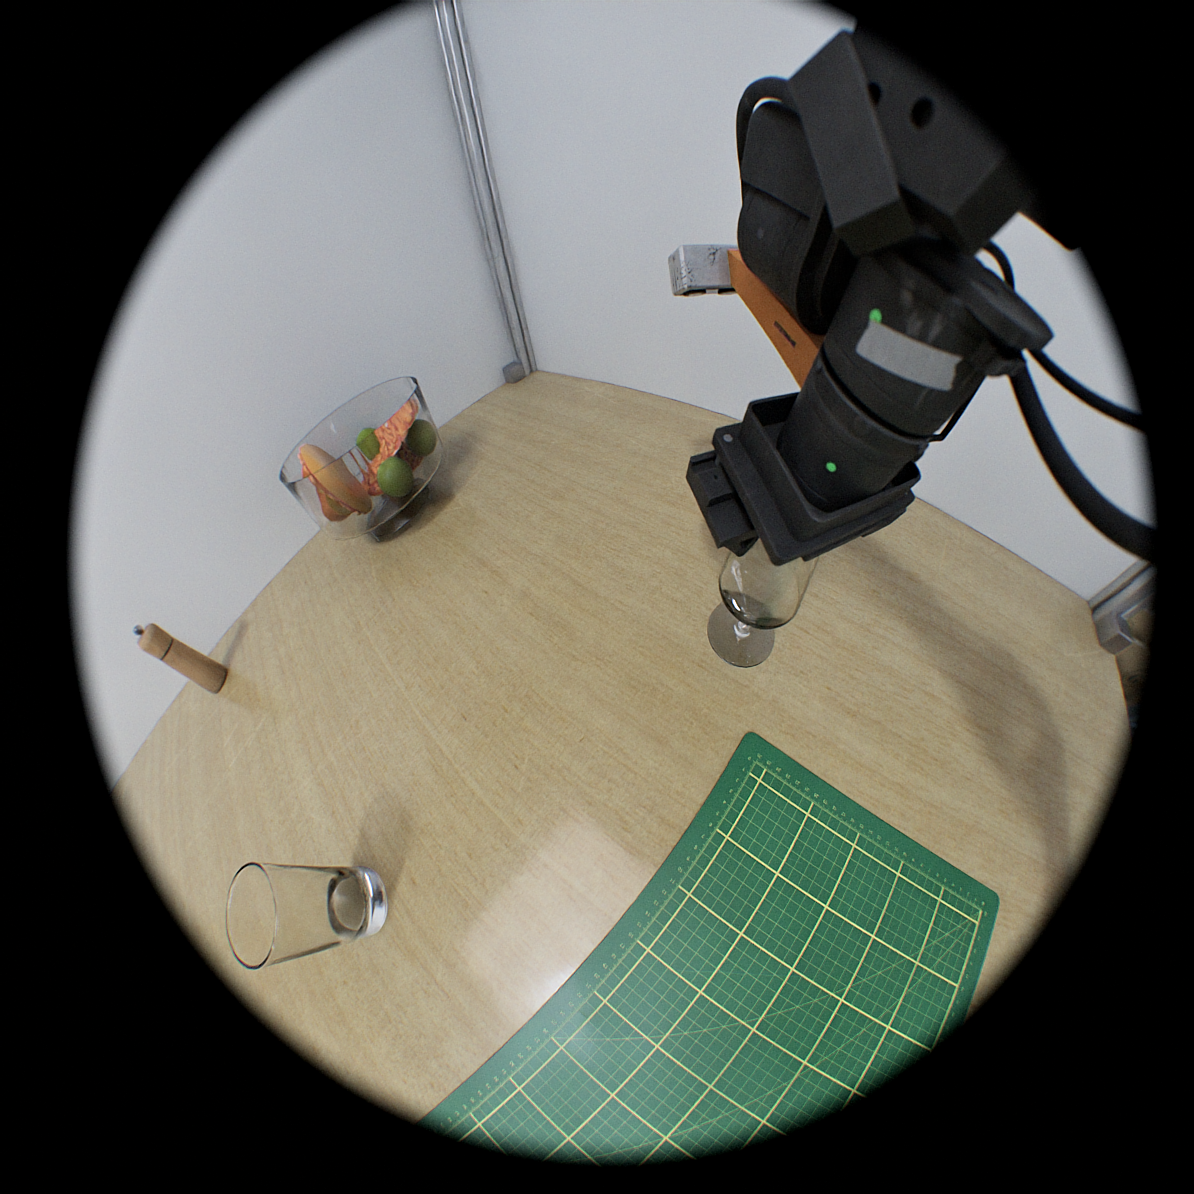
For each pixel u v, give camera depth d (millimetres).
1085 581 218
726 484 162
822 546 136
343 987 129
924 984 98
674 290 172
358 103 217
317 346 377
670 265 165
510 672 308
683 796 229
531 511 441
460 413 672
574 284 531
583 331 599
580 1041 122
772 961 142
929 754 202
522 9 184
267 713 287
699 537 382
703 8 138
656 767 245
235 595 382
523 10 185
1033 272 135
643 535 393
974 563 303
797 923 155
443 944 165
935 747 204
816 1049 95
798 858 183
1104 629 184
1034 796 143
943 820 167
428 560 411
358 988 131
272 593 417
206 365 245
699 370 511
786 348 135
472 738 271
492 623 344
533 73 261
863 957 127
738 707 265
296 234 267
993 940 95
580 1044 120
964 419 276
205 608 336
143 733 242
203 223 159
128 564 211
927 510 366
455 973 151
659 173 317
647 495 434
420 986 141
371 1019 117
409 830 220
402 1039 112
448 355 590
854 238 54
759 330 403
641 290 469
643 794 234
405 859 205
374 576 407
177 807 194
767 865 185
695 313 445
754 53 157
